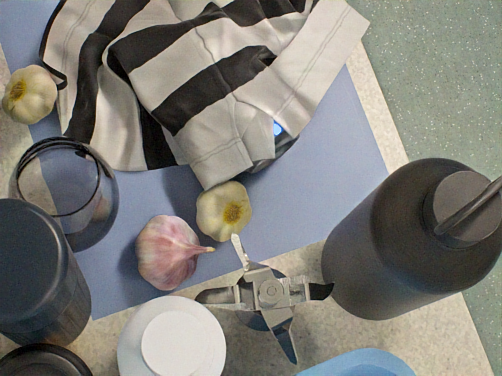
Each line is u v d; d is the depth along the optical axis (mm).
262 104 845
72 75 900
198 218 862
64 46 902
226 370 866
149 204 889
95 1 919
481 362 891
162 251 836
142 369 671
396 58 1869
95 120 883
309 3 917
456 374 886
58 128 894
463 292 1790
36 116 862
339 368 787
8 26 909
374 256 710
